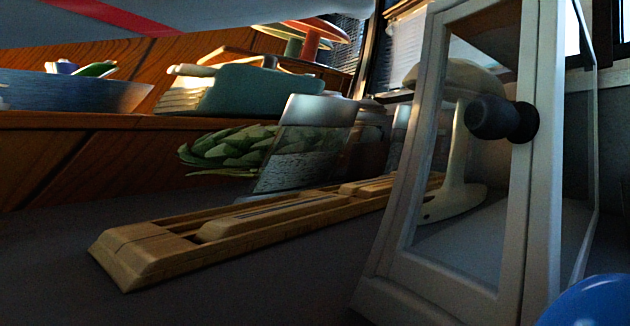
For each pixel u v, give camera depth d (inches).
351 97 25.23
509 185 2.59
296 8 12.32
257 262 5.40
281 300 4.10
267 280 4.70
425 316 2.81
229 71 16.73
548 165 2.35
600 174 7.59
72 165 14.49
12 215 12.38
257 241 5.89
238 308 4.15
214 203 10.84
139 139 15.26
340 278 4.32
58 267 6.82
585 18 9.43
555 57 2.64
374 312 3.29
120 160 15.02
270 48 35.11
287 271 4.85
